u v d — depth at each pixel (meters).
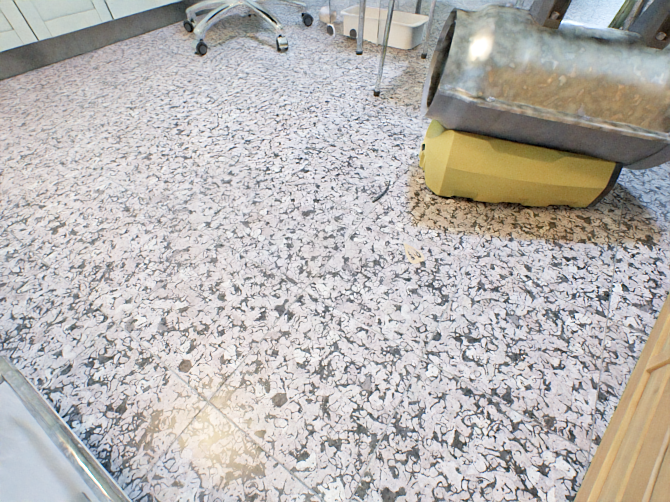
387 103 1.137
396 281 0.641
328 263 0.675
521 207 0.771
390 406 0.491
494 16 0.547
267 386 0.515
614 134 0.595
